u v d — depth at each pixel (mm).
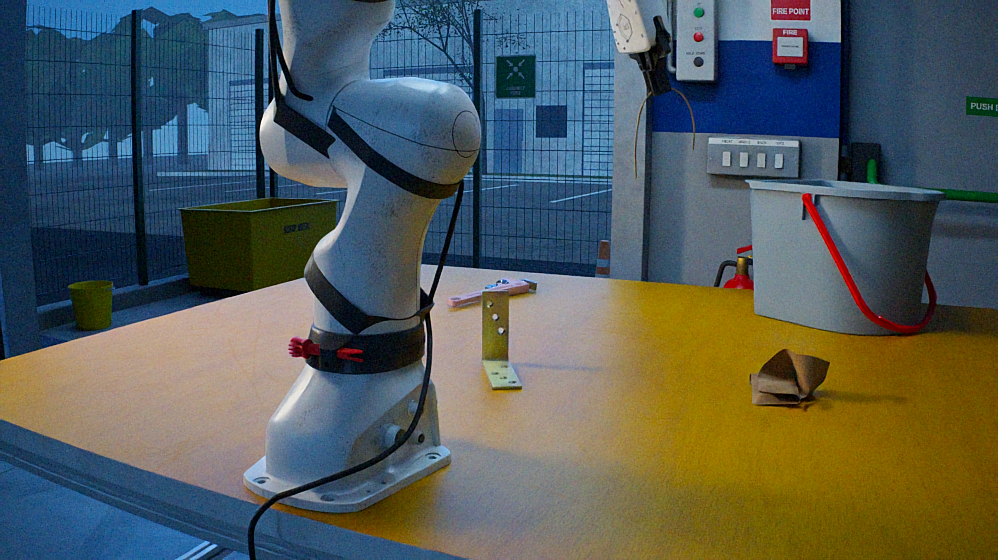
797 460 775
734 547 604
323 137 715
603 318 1440
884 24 1870
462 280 1823
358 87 718
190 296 5180
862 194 1243
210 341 1242
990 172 1817
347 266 729
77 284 4273
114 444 794
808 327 1365
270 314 1448
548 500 699
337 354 728
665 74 1133
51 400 921
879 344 1237
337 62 724
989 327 1343
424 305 818
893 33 1865
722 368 1115
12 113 3293
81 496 2139
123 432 830
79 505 2080
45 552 1794
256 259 4930
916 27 1837
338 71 733
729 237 1992
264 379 1048
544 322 1406
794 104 1871
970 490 672
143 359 1126
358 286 732
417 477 739
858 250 1272
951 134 1846
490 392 1010
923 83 1855
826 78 1828
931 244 1912
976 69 1789
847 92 1900
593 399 983
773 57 1826
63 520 1978
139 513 767
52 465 824
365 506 678
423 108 667
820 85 1837
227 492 697
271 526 674
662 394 1001
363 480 706
